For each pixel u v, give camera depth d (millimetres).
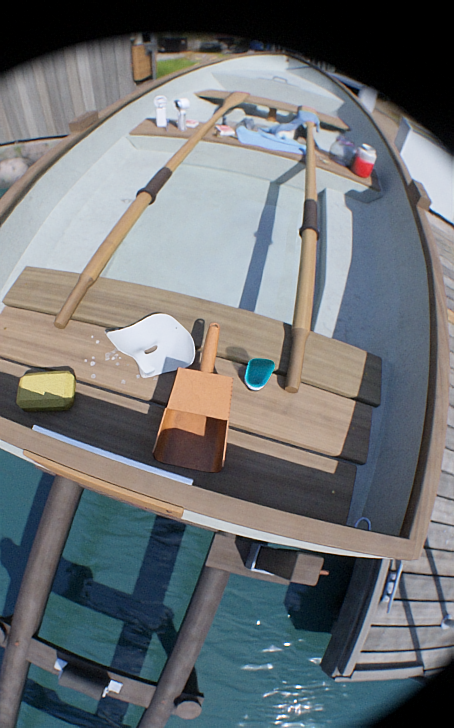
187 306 784
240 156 1212
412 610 956
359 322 902
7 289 855
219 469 606
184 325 763
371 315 908
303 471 637
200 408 609
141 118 1312
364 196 1143
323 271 1009
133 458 653
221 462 590
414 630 915
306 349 739
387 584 1012
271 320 768
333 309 918
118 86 1722
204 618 984
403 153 1615
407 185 861
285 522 441
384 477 599
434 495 442
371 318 902
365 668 874
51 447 485
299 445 669
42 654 940
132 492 459
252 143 1157
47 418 685
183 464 645
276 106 1484
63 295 807
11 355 745
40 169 850
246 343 744
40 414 689
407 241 859
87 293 806
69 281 825
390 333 808
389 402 702
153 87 1251
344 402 690
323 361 727
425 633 898
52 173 934
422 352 643
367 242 1053
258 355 733
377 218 1074
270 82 1504
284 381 709
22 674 915
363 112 1266
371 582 1030
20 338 762
